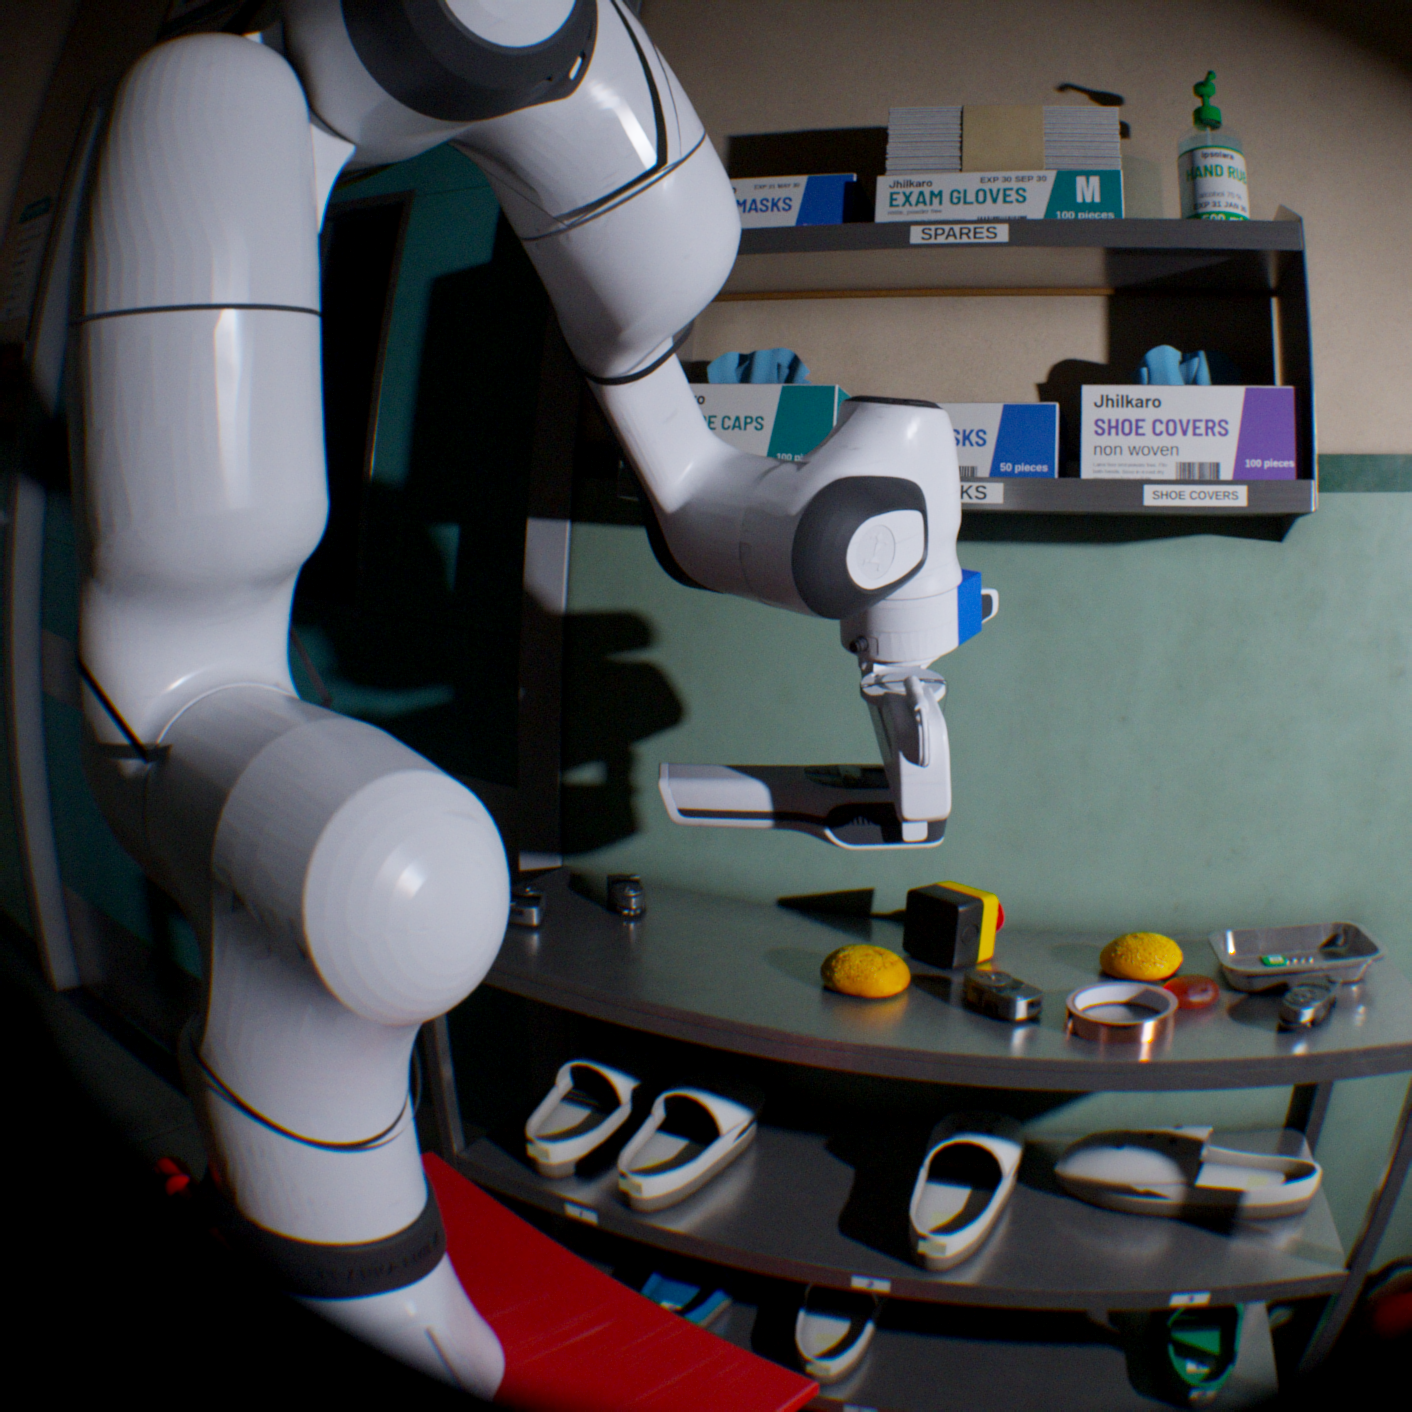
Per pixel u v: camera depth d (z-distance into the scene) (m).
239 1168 0.214
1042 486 0.825
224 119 0.256
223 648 0.303
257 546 0.271
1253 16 1.019
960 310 1.031
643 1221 0.613
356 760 0.256
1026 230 0.869
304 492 0.291
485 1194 0.430
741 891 0.960
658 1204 0.636
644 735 1.015
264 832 0.225
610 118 0.413
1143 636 0.925
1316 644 0.883
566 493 1.077
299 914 0.213
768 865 0.960
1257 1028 0.602
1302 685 0.879
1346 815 0.841
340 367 3.101
